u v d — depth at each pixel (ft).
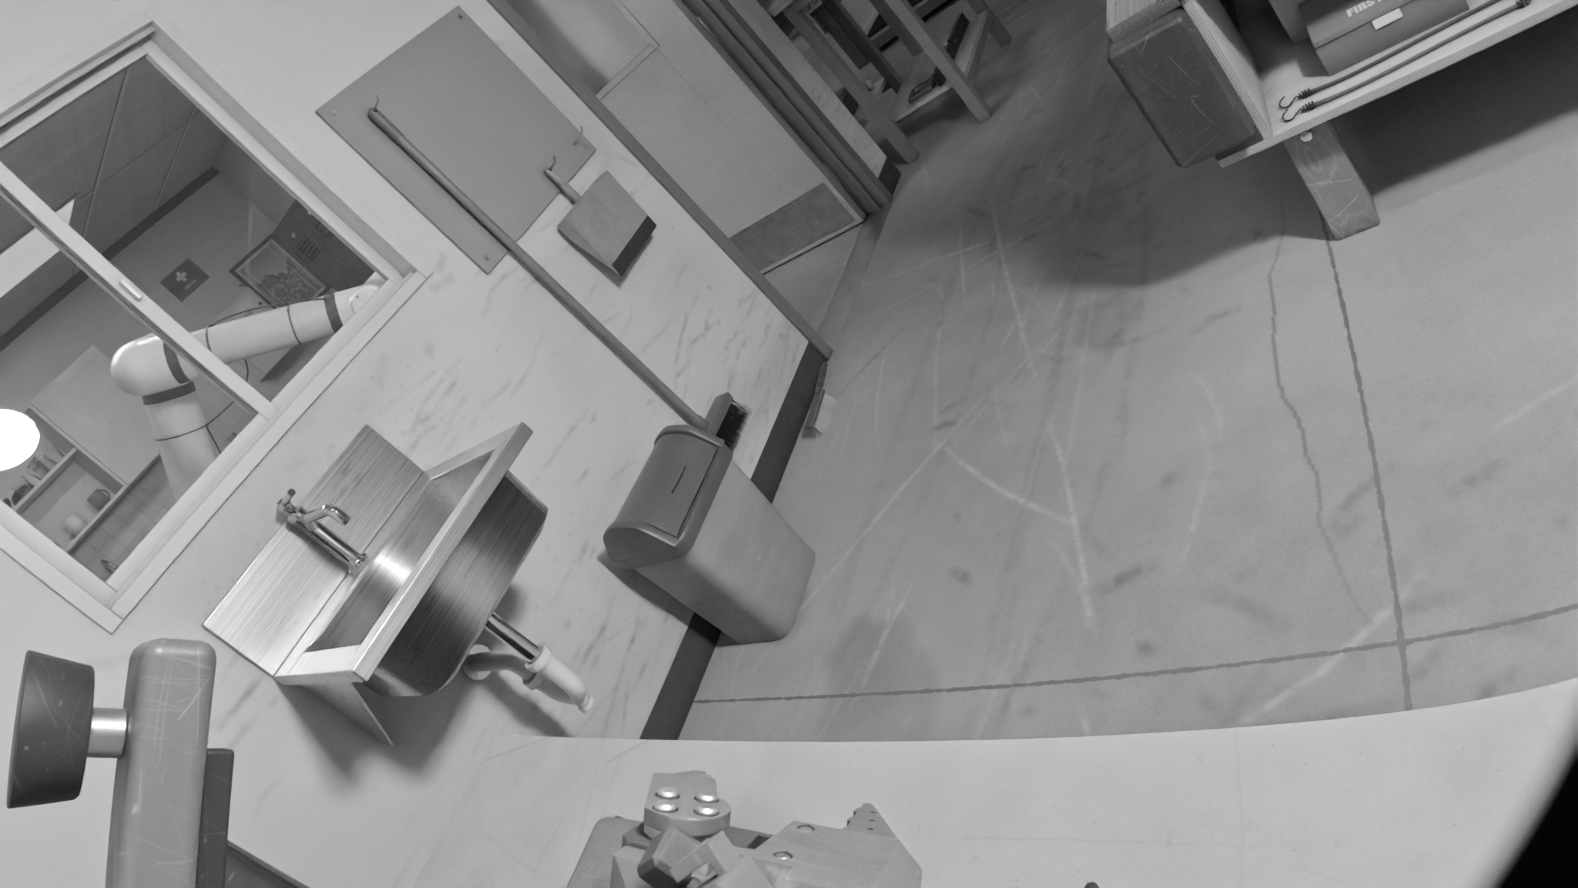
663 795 0.679
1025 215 8.599
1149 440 5.335
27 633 4.170
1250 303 5.498
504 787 2.113
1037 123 9.954
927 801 1.246
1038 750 1.177
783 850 0.612
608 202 7.754
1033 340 7.004
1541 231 4.100
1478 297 4.186
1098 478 5.428
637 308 7.863
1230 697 3.791
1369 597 3.614
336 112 6.470
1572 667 2.690
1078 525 5.271
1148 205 7.160
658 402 7.636
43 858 3.829
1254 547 4.259
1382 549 3.720
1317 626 3.712
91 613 4.389
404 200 6.653
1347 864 0.788
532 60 8.084
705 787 0.715
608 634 6.505
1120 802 1.034
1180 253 6.405
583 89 8.344
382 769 5.125
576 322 7.344
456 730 5.512
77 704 0.883
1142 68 4.794
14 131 5.080
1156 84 4.821
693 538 6.101
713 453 6.609
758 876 0.506
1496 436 3.624
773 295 9.162
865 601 6.194
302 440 5.527
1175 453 5.104
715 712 6.481
